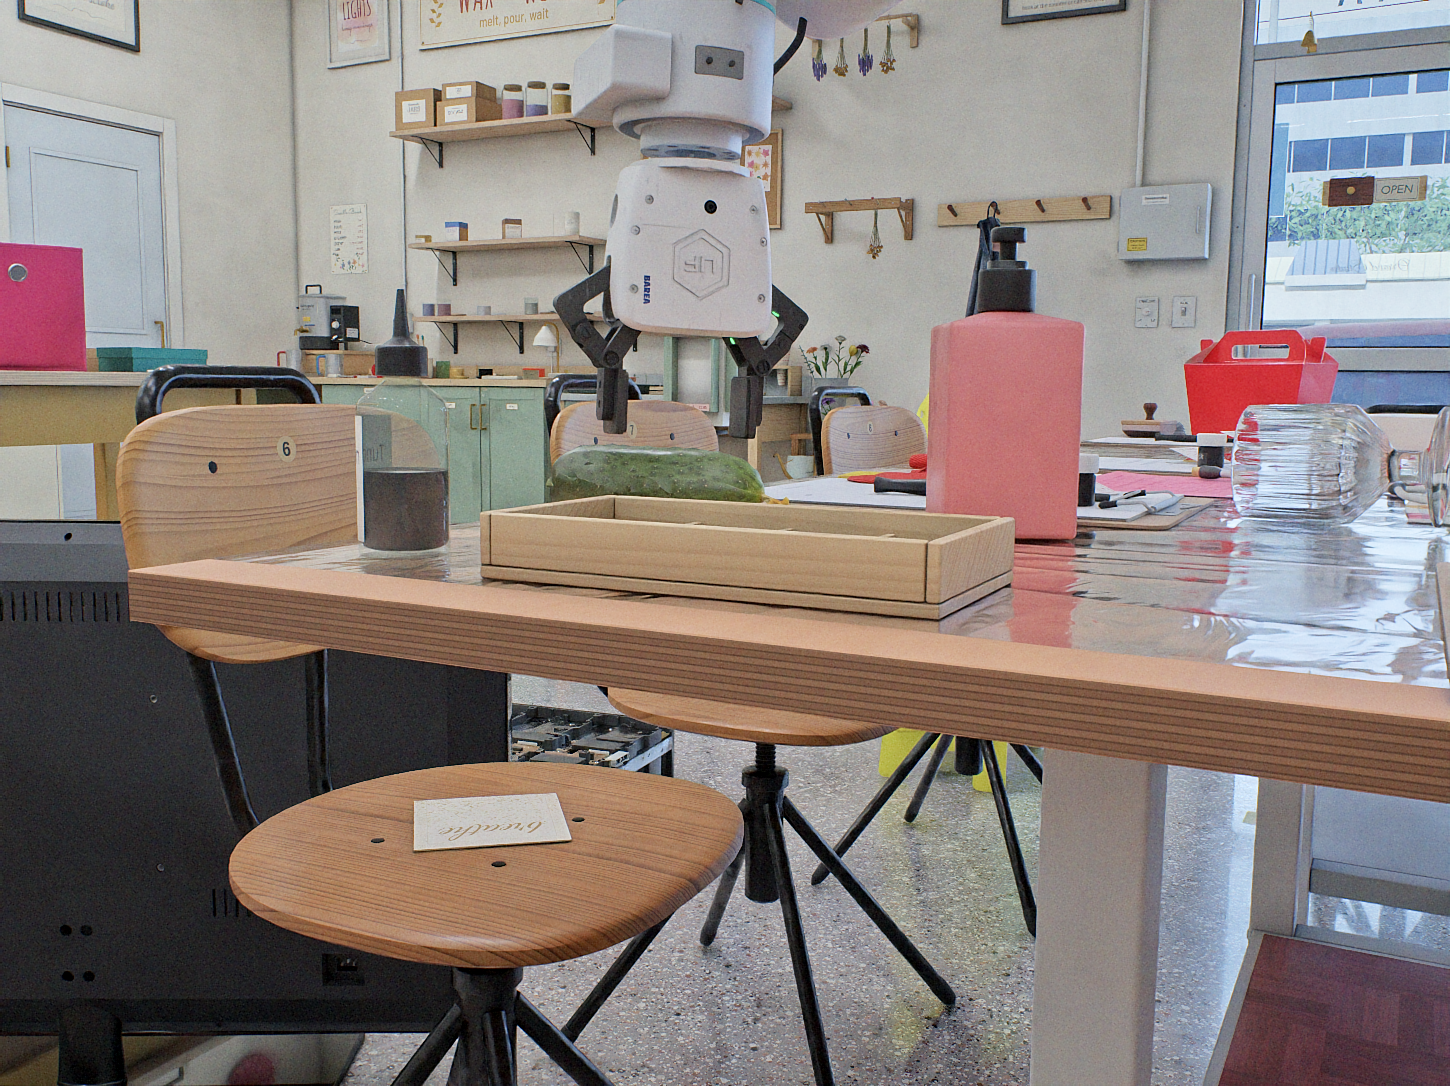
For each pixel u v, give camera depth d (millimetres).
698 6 762
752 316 816
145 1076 1582
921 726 431
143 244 6374
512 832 1103
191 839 1518
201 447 1069
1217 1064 1145
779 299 843
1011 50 5315
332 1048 1653
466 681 1513
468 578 594
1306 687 395
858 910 2140
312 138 7104
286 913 942
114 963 1534
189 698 1497
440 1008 1558
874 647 448
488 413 6109
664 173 788
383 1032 1624
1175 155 5064
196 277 6659
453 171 6685
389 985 1544
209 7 6618
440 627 523
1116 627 491
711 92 768
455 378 6235
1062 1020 564
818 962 1946
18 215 5808
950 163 5479
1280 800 1409
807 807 2660
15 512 5293
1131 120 5127
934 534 606
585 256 6366
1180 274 5100
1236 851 2435
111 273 6235
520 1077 1614
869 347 5731
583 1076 1164
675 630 474
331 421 1214
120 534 1503
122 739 1501
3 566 1482
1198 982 1895
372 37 6828
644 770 2618
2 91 5688
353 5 6866
